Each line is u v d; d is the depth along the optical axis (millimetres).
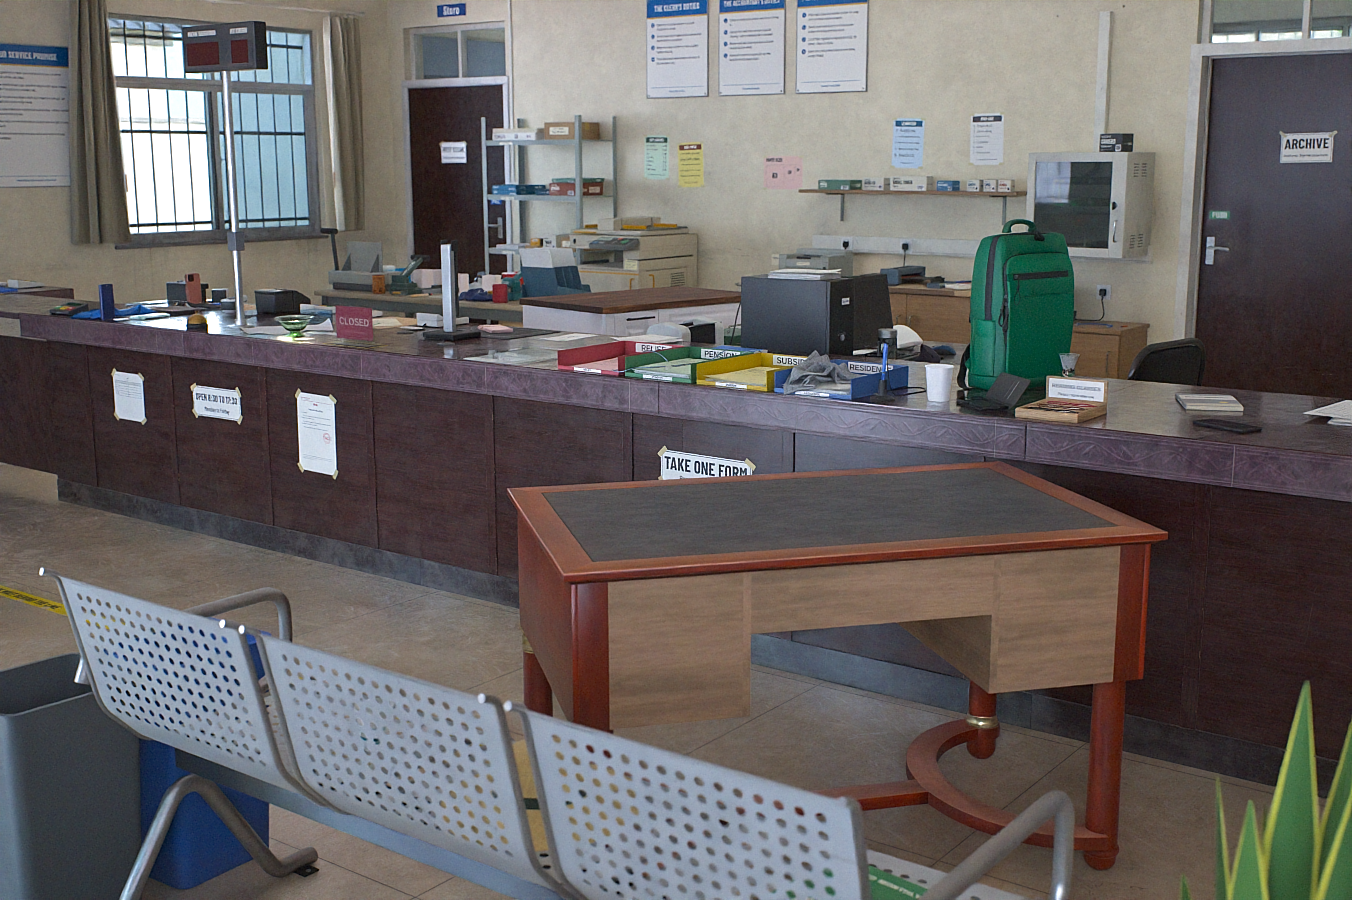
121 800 3001
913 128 9116
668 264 9905
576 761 2536
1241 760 3718
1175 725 3810
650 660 2871
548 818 2082
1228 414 3887
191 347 5844
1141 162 8111
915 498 3372
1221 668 3719
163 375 6183
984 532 3065
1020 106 8691
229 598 3035
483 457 5146
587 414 4833
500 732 2064
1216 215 8279
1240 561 3649
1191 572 3720
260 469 5894
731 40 9786
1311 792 1586
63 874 2927
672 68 10099
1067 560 3053
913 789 3438
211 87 10517
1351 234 7881
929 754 3640
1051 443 3769
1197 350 5185
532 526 3125
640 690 2877
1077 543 3017
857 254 9484
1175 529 3734
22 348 6973
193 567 5682
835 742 3966
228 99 5794
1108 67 8317
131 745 2999
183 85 10337
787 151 9673
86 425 6583
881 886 2265
